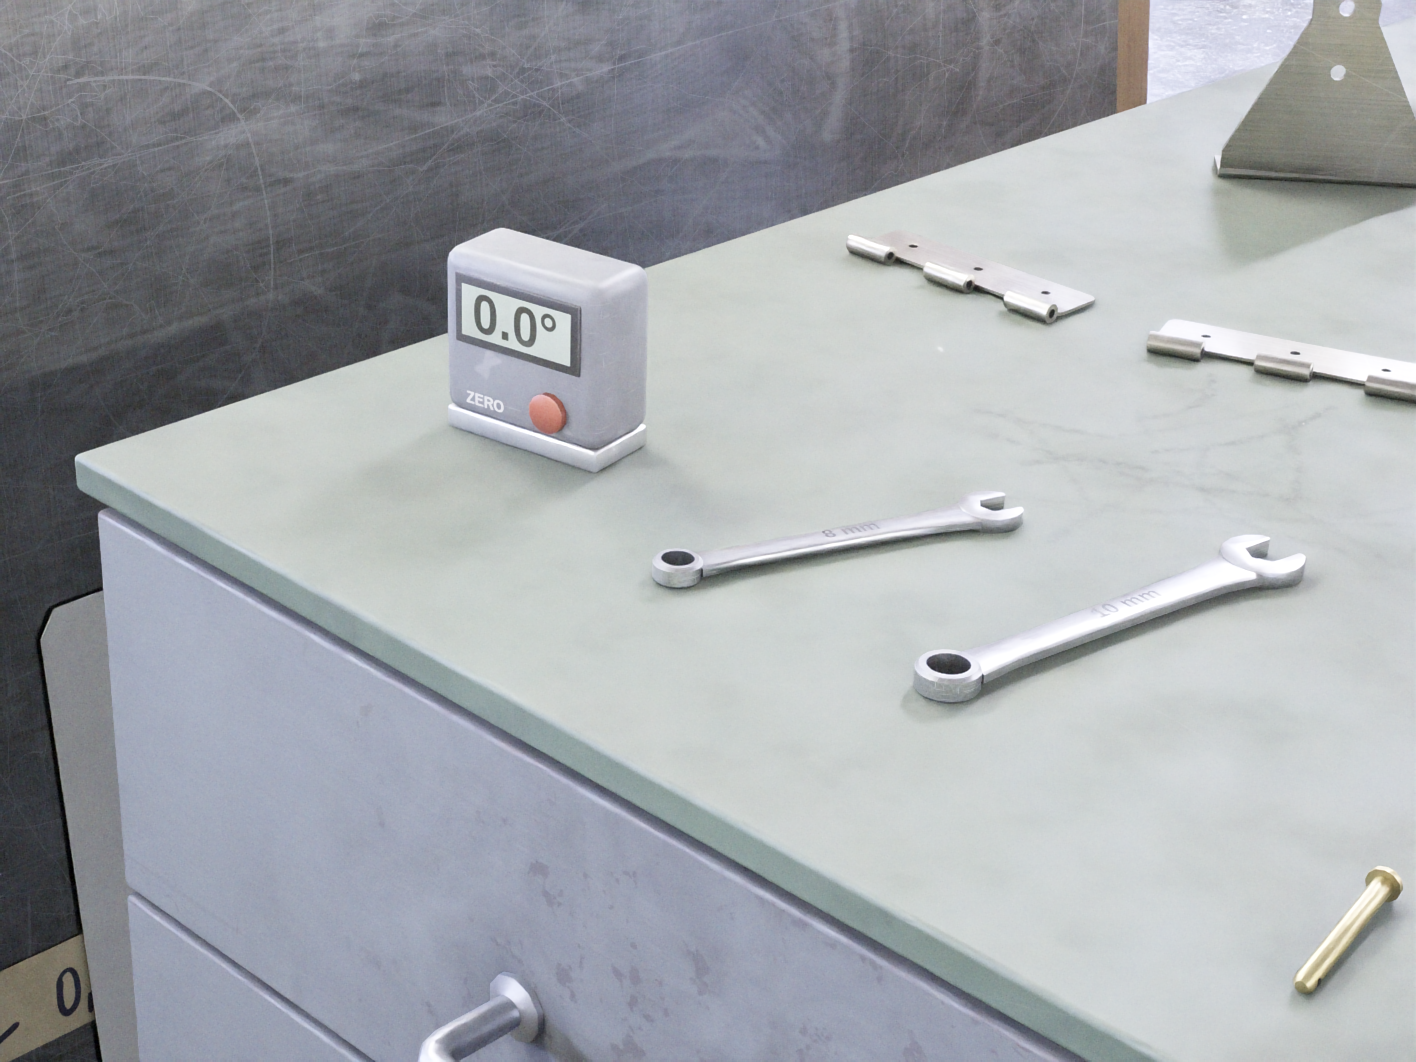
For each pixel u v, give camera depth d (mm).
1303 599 740
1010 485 799
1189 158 1077
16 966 1191
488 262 792
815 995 634
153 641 803
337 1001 791
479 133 1265
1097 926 597
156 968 865
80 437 1148
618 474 797
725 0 1360
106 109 1117
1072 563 755
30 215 1103
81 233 1123
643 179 1350
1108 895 608
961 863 618
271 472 791
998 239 986
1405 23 1265
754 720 672
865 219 1001
